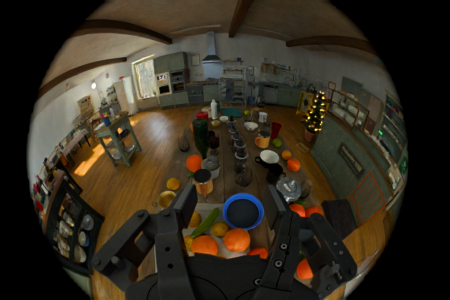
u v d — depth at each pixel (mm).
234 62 3629
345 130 999
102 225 957
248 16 1377
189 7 938
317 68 2730
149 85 4233
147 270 273
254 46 3102
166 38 2445
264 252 302
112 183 1572
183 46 3133
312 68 3024
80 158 2237
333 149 1312
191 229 446
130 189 1508
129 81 3650
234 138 751
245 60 3544
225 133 1028
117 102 3793
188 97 4062
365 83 817
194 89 3867
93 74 2430
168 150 2218
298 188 423
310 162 1786
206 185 523
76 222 502
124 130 1895
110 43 1111
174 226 58
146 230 61
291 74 3654
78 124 2738
